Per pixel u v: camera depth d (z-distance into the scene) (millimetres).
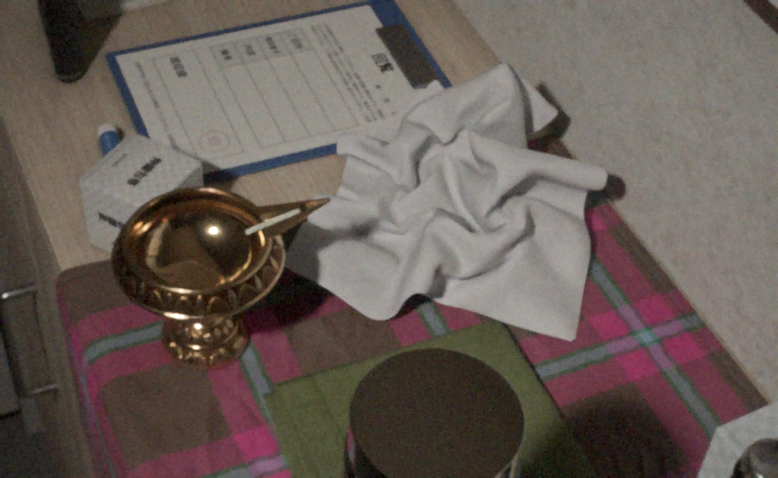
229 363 806
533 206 851
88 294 839
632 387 813
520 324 839
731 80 763
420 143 887
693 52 790
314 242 843
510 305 839
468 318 845
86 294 839
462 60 1030
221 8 1061
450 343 809
